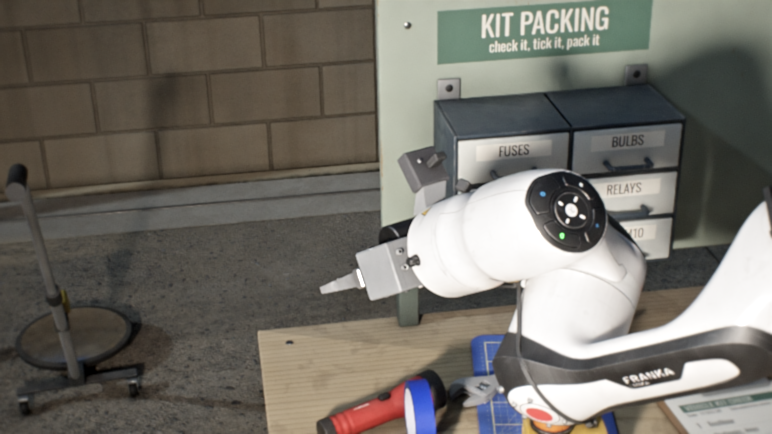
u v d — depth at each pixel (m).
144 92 4.041
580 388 0.911
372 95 4.181
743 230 0.834
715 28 1.603
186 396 2.980
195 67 4.030
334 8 4.022
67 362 2.811
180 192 4.096
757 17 1.606
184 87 4.056
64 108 4.019
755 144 1.695
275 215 3.915
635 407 1.561
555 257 0.908
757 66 1.640
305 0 3.987
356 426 1.493
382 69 1.552
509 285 1.031
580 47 1.583
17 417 2.914
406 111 1.584
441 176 1.052
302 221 3.876
